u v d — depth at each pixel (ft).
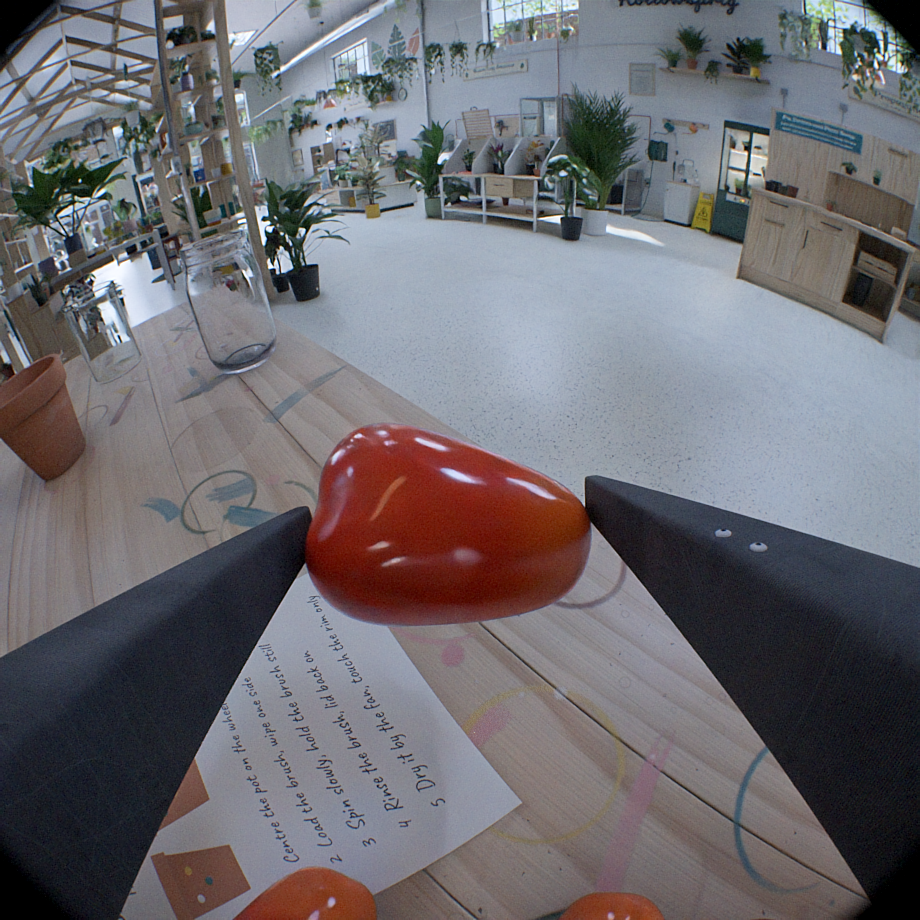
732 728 0.421
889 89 5.811
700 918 0.231
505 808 0.387
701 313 7.752
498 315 7.615
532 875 0.320
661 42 11.876
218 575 0.206
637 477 4.241
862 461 4.124
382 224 16.657
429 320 7.586
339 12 20.237
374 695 0.510
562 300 8.163
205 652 0.175
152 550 0.708
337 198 21.312
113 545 0.715
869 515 3.444
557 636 0.570
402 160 19.268
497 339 6.819
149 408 1.142
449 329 7.219
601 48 14.045
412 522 0.284
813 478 3.995
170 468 0.903
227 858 0.313
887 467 3.981
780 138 7.600
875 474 3.914
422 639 0.578
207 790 0.382
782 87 9.525
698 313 7.744
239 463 0.903
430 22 18.973
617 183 18.604
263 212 31.091
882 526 3.290
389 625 0.320
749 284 9.730
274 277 9.765
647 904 0.228
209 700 0.166
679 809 0.355
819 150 6.894
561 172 11.024
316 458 0.901
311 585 0.649
